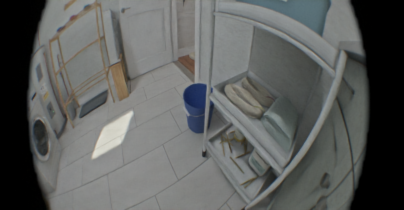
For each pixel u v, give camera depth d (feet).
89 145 2.499
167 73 5.759
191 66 6.325
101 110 3.737
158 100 4.277
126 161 2.497
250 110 1.500
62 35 1.663
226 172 2.095
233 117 1.561
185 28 6.697
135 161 2.550
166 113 3.819
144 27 4.727
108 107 3.904
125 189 1.987
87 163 2.053
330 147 0.473
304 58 1.221
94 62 3.923
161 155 2.771
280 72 1.770
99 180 1.889
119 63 3.540
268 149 1.124
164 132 3.283
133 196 1.929
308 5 0.397
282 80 1.772
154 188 2.166
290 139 1.026
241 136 2.452
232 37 2.595
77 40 2.648
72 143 2.253
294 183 1.080
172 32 5.919
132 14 3.985
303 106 1.437
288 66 1.575
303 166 1.066
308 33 0.458
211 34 1.388
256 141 1.278
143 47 5.165
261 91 1.883
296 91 1.532
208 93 1.854
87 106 3.824
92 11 2.719
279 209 1.027
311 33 0.433
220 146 2.502
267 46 1.866
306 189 0.639
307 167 0.902
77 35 2.542
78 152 2.144
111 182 1.987
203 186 2.293
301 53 1.251
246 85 1.954
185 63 6.608
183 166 2.613
